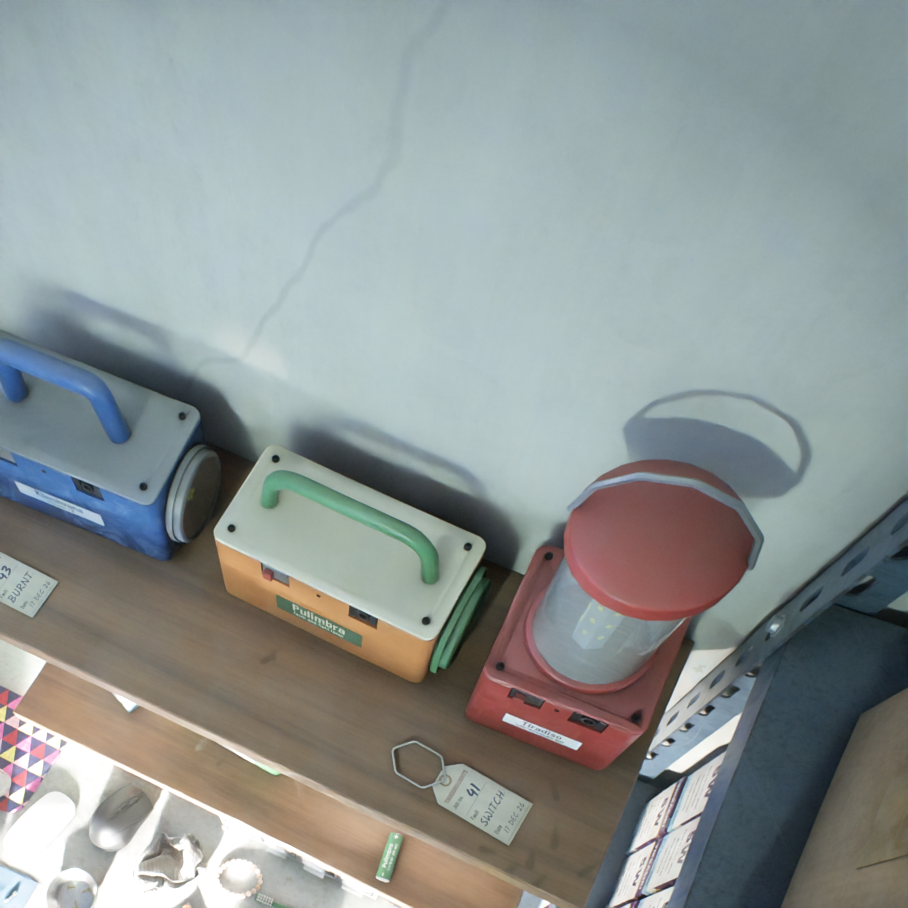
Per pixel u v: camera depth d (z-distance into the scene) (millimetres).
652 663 563
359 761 640
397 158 444
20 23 490
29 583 691
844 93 352
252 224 519
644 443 523
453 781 633
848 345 427
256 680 663
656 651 565
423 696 656
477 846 618
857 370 435
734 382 465
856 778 484
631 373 486
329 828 930
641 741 642
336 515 615
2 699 1402
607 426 524
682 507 457
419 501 667
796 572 562
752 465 505
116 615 682
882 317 411
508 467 590
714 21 350
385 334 540
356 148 450
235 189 505
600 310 462
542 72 386
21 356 599
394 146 440
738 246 409
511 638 577
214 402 682
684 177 395
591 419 524
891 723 483
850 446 471
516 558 675
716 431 495
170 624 679
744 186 389
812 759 522
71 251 616
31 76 513
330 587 596
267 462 629
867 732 505
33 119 537
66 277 642
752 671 671
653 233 419
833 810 490
